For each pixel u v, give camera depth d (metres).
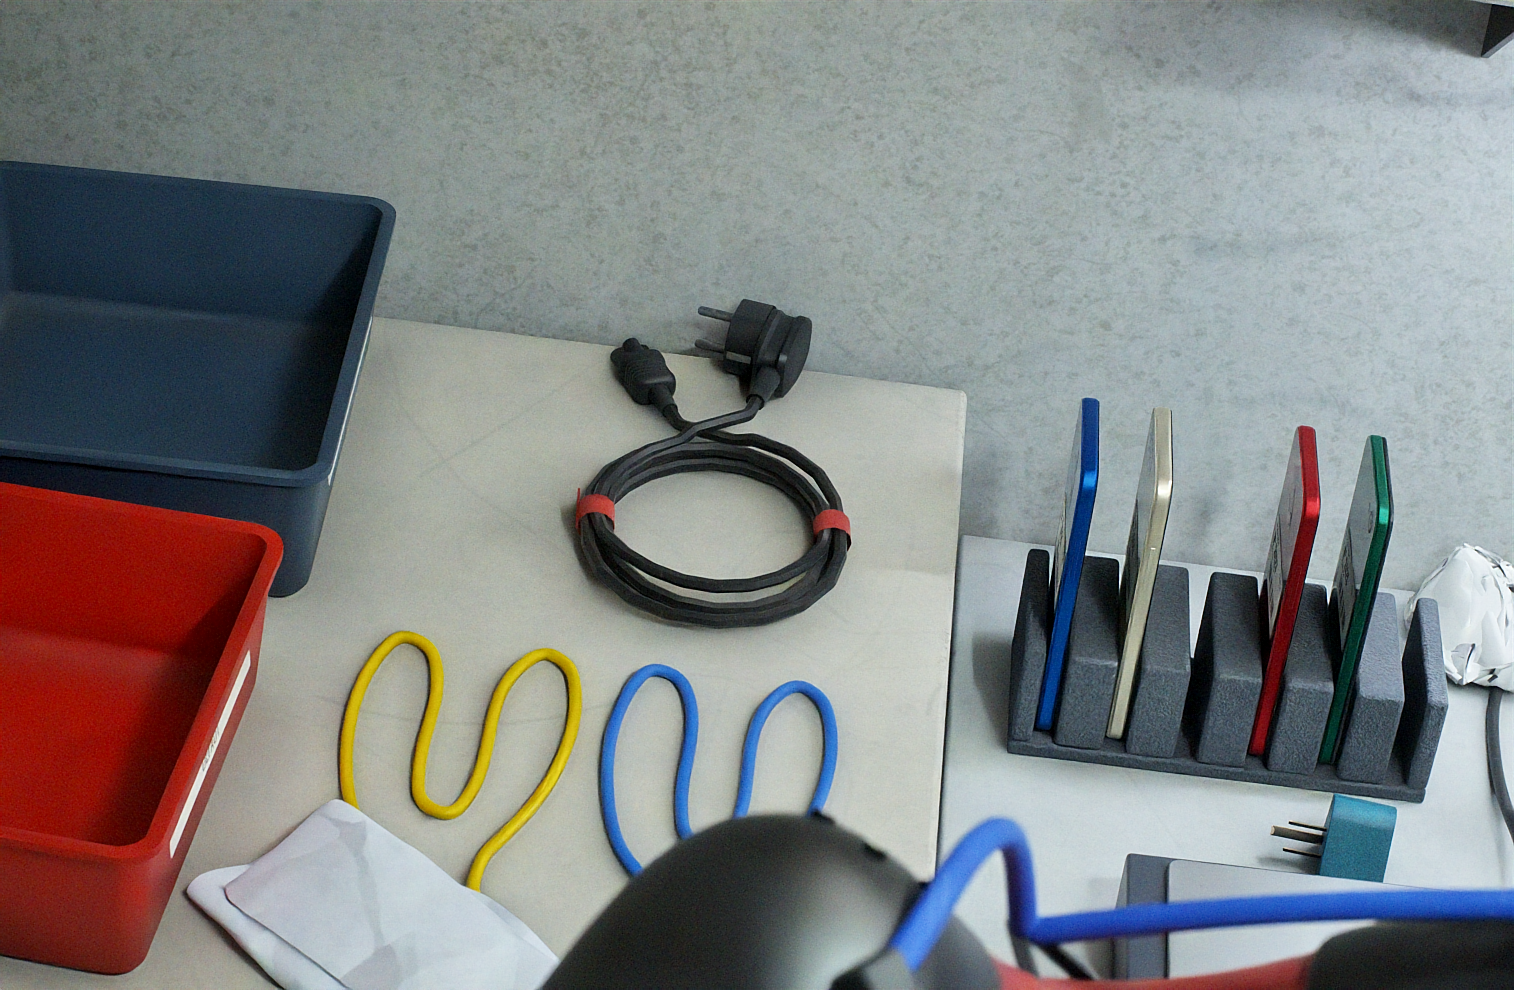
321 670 1.538
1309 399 1.779
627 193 1.743
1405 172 1.701
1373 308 1.746
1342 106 1.683
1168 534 1.833
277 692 1.522
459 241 1.766
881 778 1.516
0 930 1.358
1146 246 1.736
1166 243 1.734
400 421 1.696
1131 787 1.685
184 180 1.712
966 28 1.676
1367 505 1.642
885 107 1.704
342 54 1.710
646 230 1.754
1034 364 1.780
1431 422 1.781
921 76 1.693
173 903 1.408
